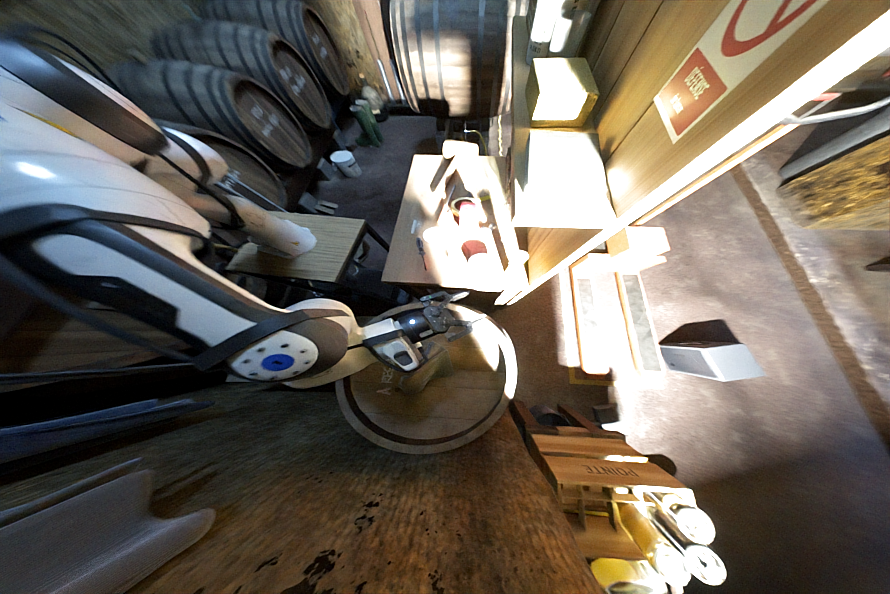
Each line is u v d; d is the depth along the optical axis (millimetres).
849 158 1397
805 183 1577
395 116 2369
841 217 1435
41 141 140
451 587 277
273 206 1374
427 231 686
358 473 481
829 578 951
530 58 367
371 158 2105
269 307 182
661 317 1426
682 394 1246
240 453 536
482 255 607
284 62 1376
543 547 338
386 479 466
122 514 310
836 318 1321
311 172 1783
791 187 1648
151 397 874
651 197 201
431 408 551
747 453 1131
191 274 150
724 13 145
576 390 1265
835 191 1442
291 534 335
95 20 1118
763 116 125
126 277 136
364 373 587
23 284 120
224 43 1201
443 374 581
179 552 289
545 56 353
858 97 2199
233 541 320
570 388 1270
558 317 1441
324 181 1993
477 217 713
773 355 1319
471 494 437
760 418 1191
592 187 237
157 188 183
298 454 541
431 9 1042
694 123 160
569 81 275
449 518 378
